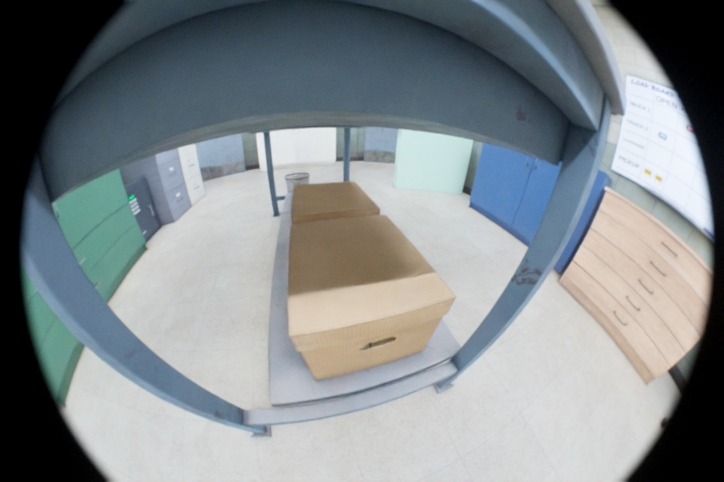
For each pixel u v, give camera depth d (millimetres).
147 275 847
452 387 568
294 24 58
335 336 306
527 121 134
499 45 65
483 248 1372
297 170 3220
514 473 248
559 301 890
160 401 337
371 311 325
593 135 116
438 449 386
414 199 2152
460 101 112
